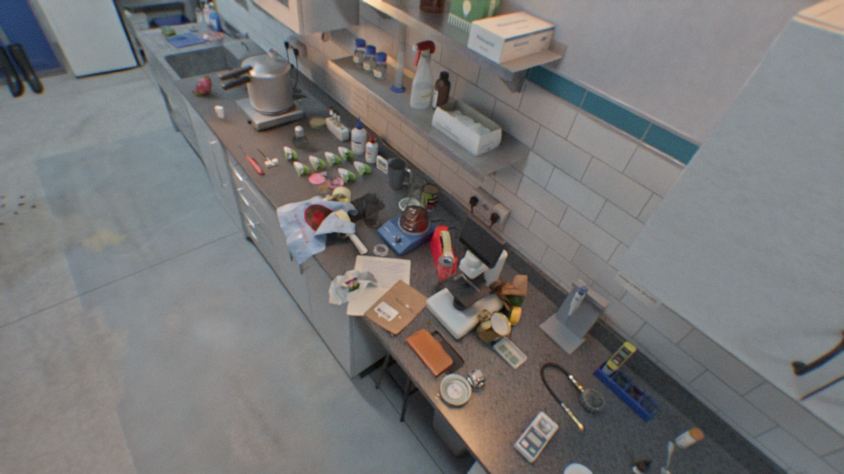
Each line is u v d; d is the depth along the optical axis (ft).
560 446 4.038
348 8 5.933
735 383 3.866
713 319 2.770
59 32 12.404
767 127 2.140
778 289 2.398
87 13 12.539
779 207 2.237
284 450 6.465
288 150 6.757
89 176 10.348
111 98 12.875
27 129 11.417
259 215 7.483
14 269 8.278
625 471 3.935
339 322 6.155
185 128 11.023
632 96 3.554
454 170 5.839
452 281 4.661
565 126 4.177
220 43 10.050
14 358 7.059
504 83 4.220
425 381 4.368
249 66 6.755
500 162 4.536
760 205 2.301
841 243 2.095
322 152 7.000
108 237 9.063
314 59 7.753
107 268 8.501
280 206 5.998
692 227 2.636
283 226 5.781
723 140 2.314
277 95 7.075
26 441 6.222
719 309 2.712
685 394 4.260
